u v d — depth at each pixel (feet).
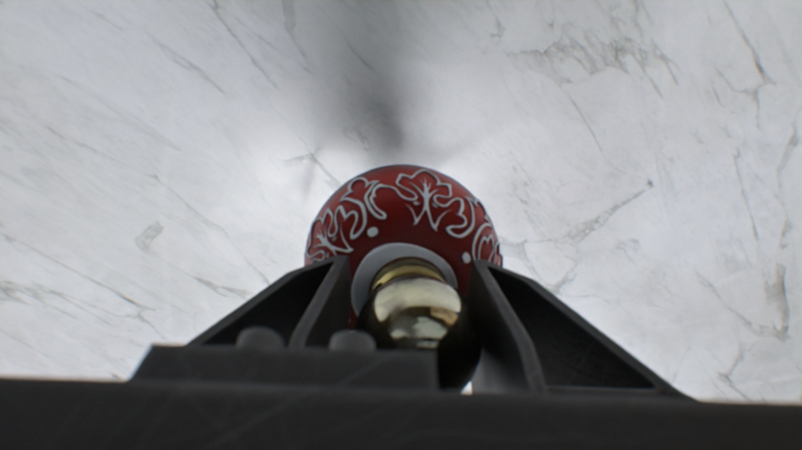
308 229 0.784
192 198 0.735
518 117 0.721
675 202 0.831
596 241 0.857
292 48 0.638
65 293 0.800
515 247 0.845
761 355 1.069
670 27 0.675
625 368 0.212
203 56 0.632
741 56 0.707
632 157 0.776
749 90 0.736
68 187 0.706
